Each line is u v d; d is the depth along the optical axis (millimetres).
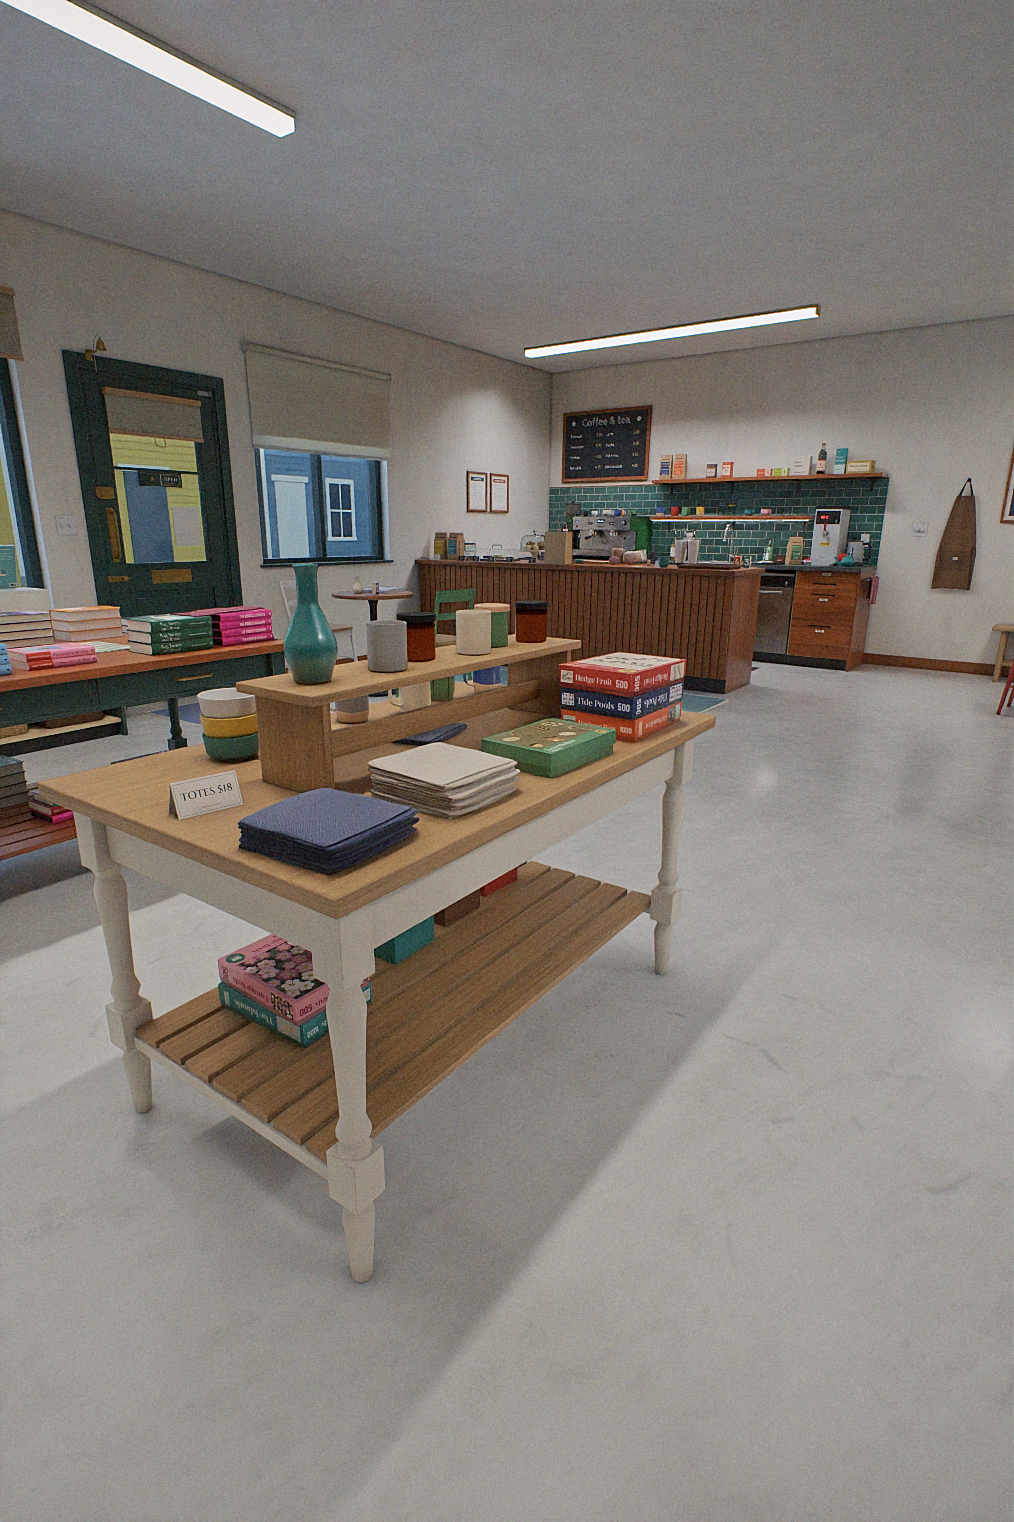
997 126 3326
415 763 1354
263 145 3537
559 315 6298
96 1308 1243
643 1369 1158
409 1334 1206
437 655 1686
